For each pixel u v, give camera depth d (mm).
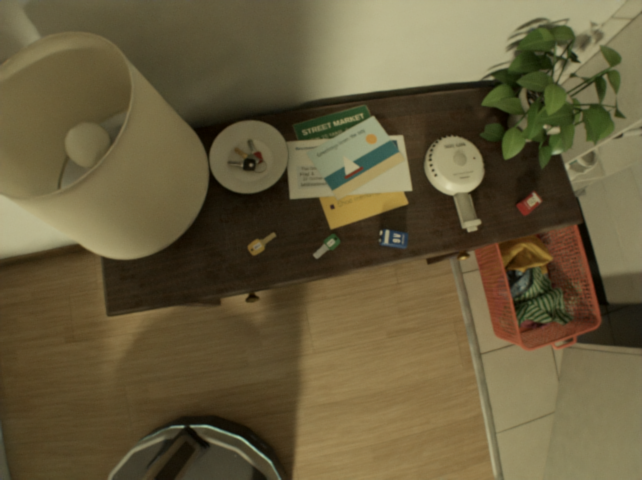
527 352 1396
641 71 569
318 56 583
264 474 1051
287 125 693
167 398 1318
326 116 698
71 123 465
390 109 708
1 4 338
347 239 652
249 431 1243
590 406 1160
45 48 331
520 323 1329
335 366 1367
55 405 1288
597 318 1221
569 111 522
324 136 689
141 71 525
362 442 1310
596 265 1383
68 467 1239
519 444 1317
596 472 1032
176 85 580
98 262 1414
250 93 650
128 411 1300
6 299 1364
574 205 682
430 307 1424
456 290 1441
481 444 1316
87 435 1271
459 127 706
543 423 1336
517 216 672
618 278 1269
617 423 1015
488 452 1309
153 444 1055
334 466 1287
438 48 610
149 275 627
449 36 579
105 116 507
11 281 1381
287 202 662
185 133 434
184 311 1389
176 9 426
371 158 680
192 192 456
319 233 652
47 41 321
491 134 695
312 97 705
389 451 1305
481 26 561
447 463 1298
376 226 658
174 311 1387
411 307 1421
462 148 656
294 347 1376
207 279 629
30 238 1158
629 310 1444
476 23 552
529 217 673
